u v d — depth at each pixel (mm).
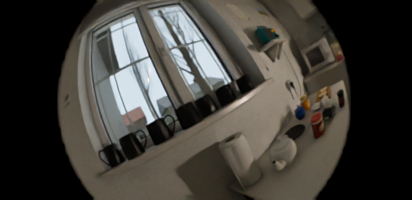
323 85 818
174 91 709
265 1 1298
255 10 1091
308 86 1011
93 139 393
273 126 718
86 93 485
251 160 451
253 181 437
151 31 718
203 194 479
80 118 347
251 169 442
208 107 628
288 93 866
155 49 724
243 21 893
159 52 706
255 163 460
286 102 827
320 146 315
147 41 716
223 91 669
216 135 573
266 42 788
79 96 365
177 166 480
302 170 300
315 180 189
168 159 475
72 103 330
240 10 941
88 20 368
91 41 564
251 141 633
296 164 361
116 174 332
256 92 654
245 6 1028
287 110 812
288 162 380
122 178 373
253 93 644
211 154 543
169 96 720
